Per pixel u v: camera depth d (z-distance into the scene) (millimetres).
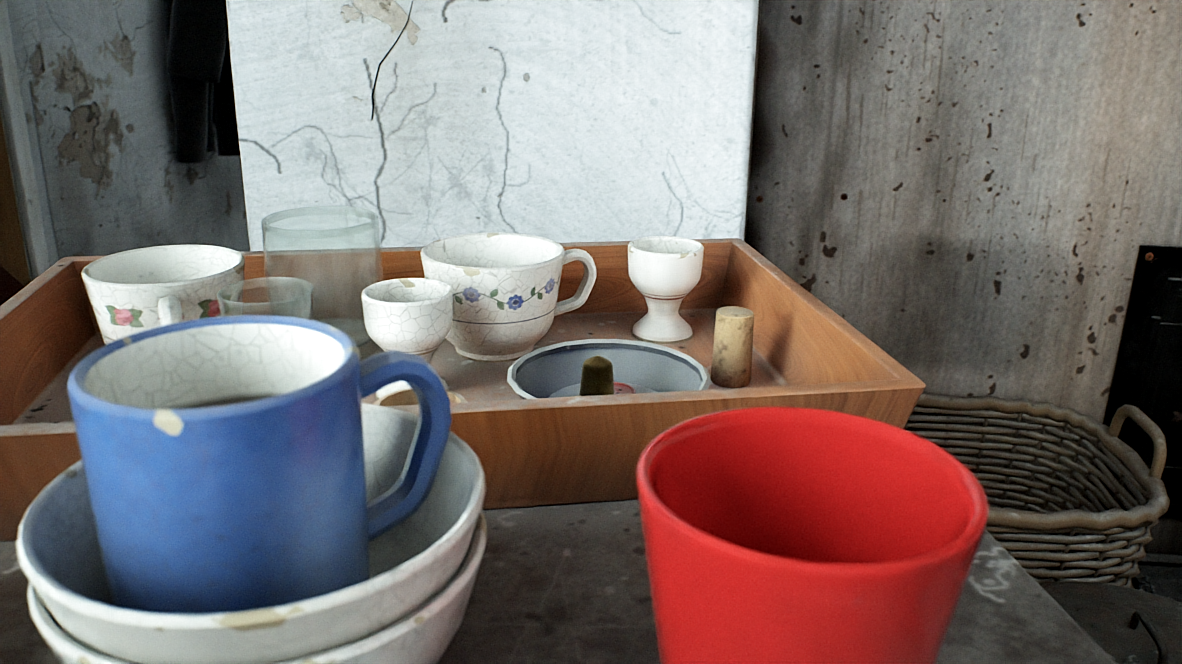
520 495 432
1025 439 1451
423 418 333
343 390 280
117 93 2377
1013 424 1447
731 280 671
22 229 1721
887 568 233
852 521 317
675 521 252
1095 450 1363
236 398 331
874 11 1336
